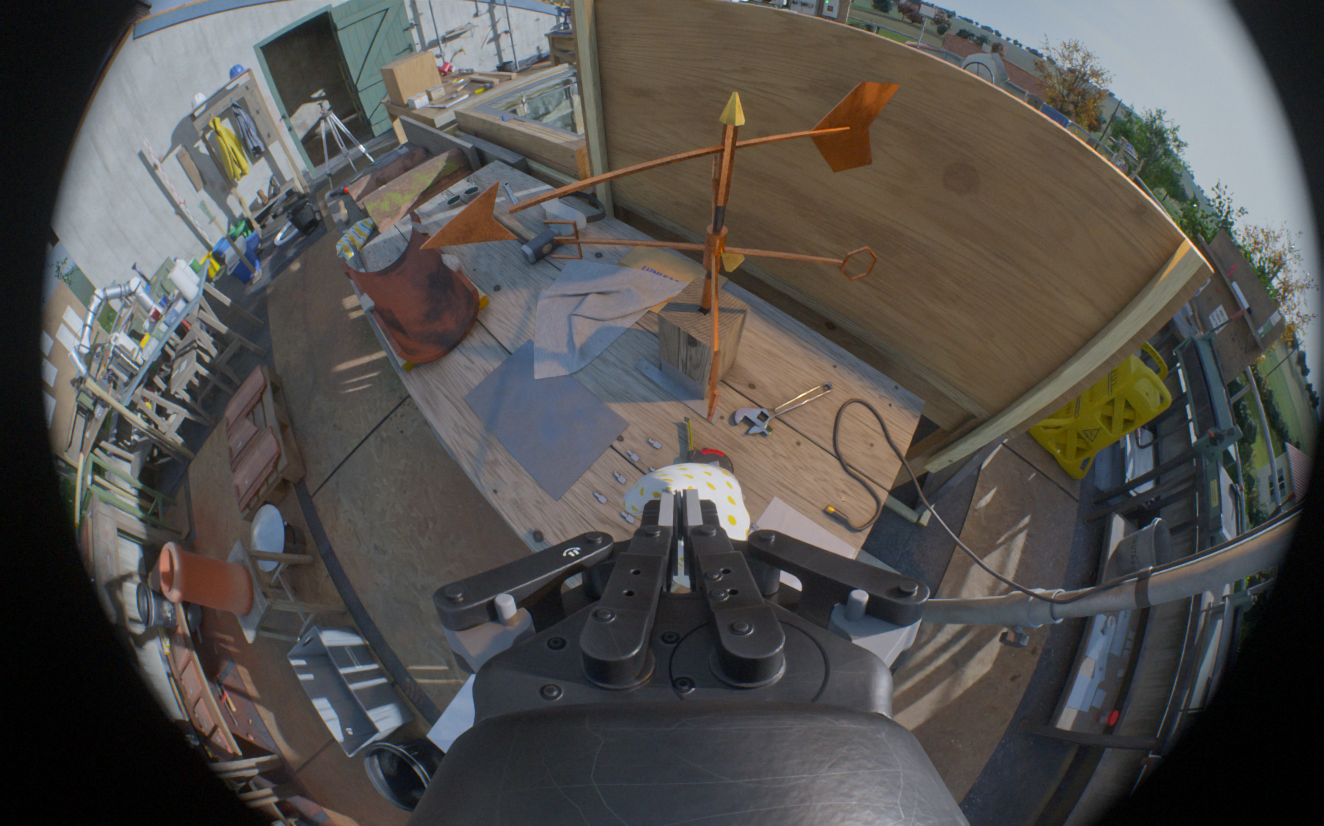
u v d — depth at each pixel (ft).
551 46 9.860
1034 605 0.909
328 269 6.677
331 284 6.372
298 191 8.818
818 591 0.270
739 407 2.136
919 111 1.371
